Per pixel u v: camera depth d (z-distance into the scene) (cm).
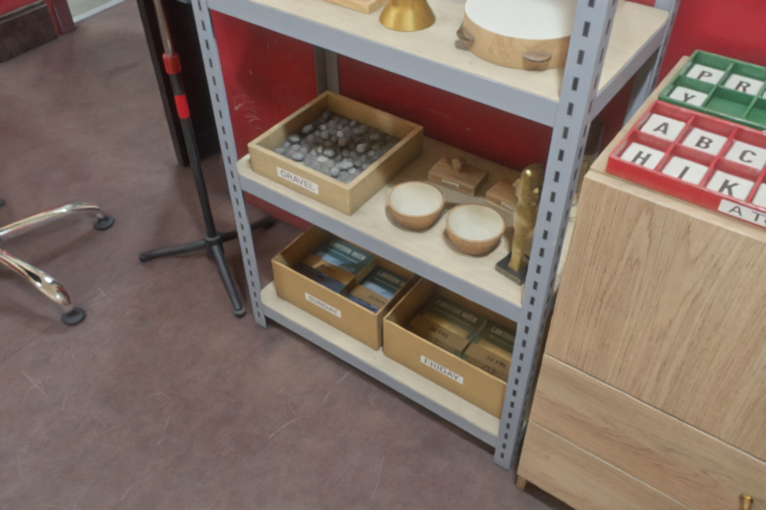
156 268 207.8
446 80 107.2
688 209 91.8
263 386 177.0
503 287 129.7
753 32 112.7
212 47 135.3
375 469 160.3
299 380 178.2
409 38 111.7
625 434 122.6
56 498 156.1
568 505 153.7
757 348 96.7
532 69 104.0
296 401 173.7
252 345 186.5
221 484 158.0
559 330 117.5
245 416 170.7
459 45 109.9
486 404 157.3
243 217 164.2
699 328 100.5
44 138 256.8
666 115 105.4
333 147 157.8
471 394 158.5
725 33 115.1
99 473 160.3
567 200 107.6
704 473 116.7
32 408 173.1
